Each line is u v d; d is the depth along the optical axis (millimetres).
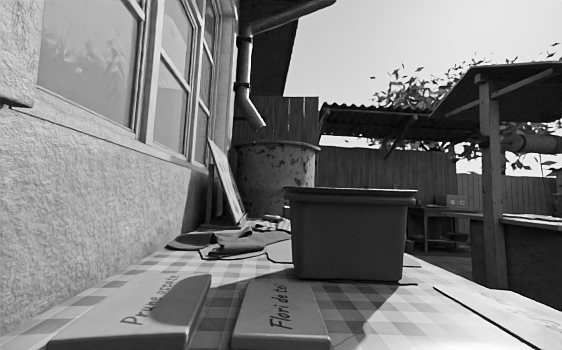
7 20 218
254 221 1170
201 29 1074
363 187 4889
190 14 973
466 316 293
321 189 367
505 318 290
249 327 218
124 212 436
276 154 1475
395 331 249
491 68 2405
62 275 310
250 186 1496
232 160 2546
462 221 5089
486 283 2367
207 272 402
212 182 912
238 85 1646
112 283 340
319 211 379
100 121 472
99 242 374
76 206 325
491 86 2343
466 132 4632
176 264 437
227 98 1497
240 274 399
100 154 366
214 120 1431
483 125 2369
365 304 307
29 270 268
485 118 2353
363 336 237
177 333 201
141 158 487
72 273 326
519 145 2283
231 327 241
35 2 241
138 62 612
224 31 1517
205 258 476
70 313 260
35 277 276
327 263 377
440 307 311
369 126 4518
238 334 208
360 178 4901
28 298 270
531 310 318
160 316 225
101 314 226
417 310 299
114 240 411
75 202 323
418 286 381
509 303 334
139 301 253
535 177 5256
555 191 5249
